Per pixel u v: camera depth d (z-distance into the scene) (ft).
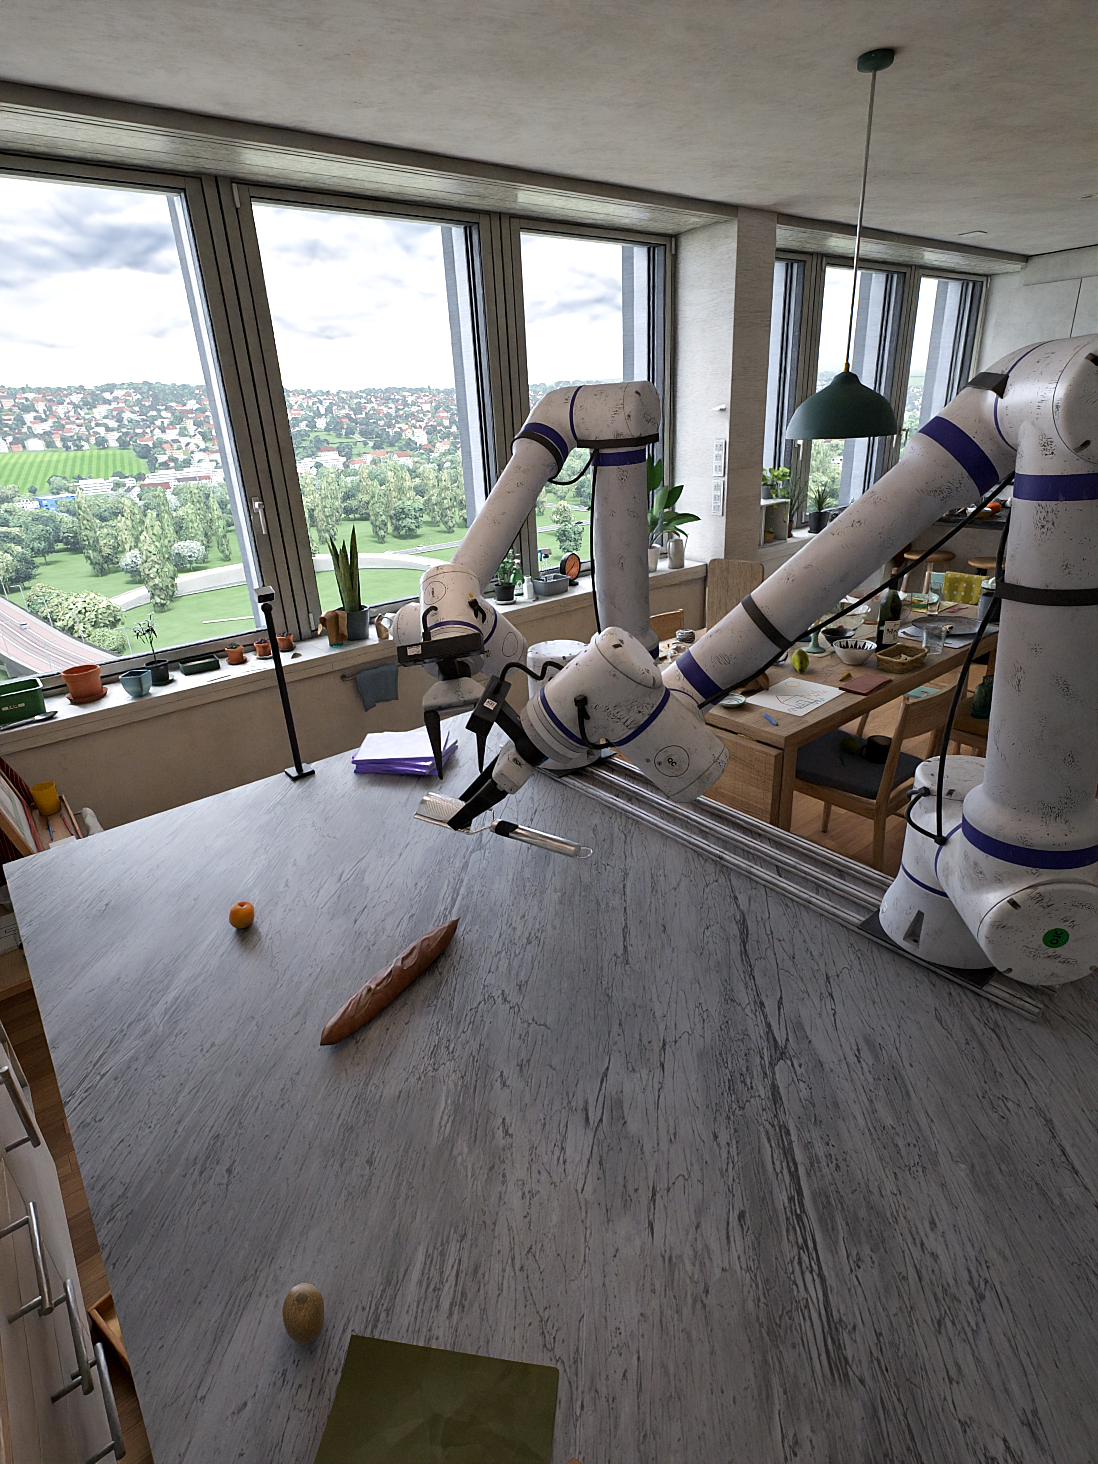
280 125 8.425
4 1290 2.963
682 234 14.291
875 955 4.034
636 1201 2.857
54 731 9.177
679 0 6.277
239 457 10.674
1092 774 2.839
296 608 11.795
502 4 6.185
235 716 10.588
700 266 14.125
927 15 6.766
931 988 3.791
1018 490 2.631
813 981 3.879
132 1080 3.517
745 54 7.331
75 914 4.762
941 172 11.736
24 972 7.133
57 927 4.646
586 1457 2.168
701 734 3.075
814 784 8.454
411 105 8.085
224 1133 3.227
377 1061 3.545
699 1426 2.220
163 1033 3.781
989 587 10.091
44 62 6.713
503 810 5.716
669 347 15.112
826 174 11.495
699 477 15.502
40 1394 2.942
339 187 10.324
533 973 4.044
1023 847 2.926
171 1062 3.605
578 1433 2.220
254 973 4.160
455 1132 3.173
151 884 5.032
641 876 4.822
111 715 9.525
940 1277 2.558
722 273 13.747
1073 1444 2.139
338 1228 2.821
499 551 4.726
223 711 10.463
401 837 5.426
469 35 6.660
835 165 11.066
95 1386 4.073
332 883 4.932
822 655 9.290
